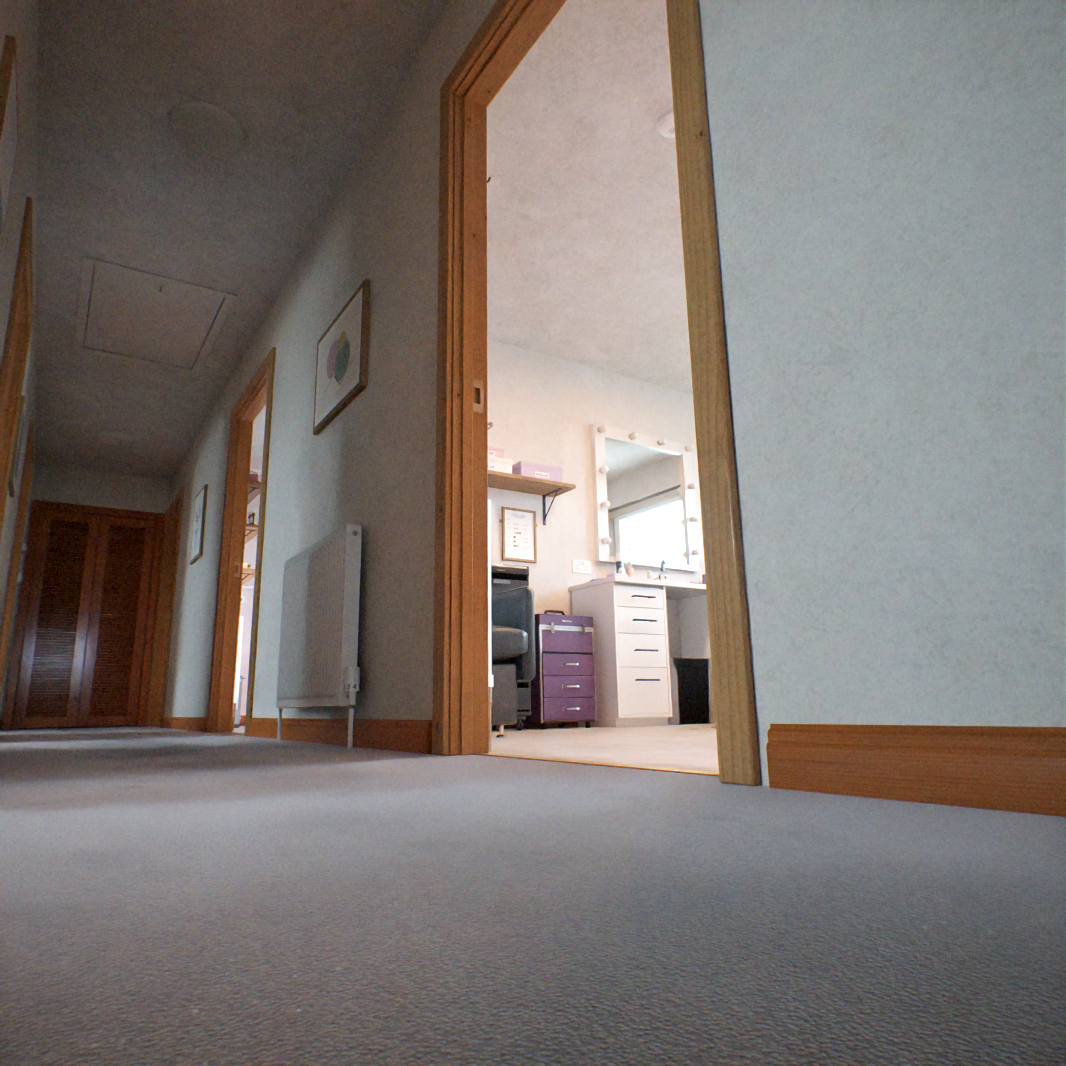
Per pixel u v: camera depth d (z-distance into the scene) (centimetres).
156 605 740.7
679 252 395.7
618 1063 25.6
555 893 49.1
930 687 92.1
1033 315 86.7
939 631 91.9
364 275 299.5
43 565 698.9
